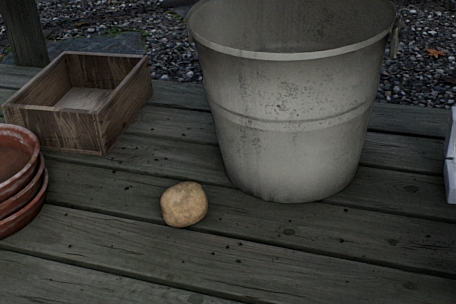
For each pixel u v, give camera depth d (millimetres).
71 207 679
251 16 706
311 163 608
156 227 629
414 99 1421
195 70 1637
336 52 526
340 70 544
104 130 741
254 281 555
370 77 581
